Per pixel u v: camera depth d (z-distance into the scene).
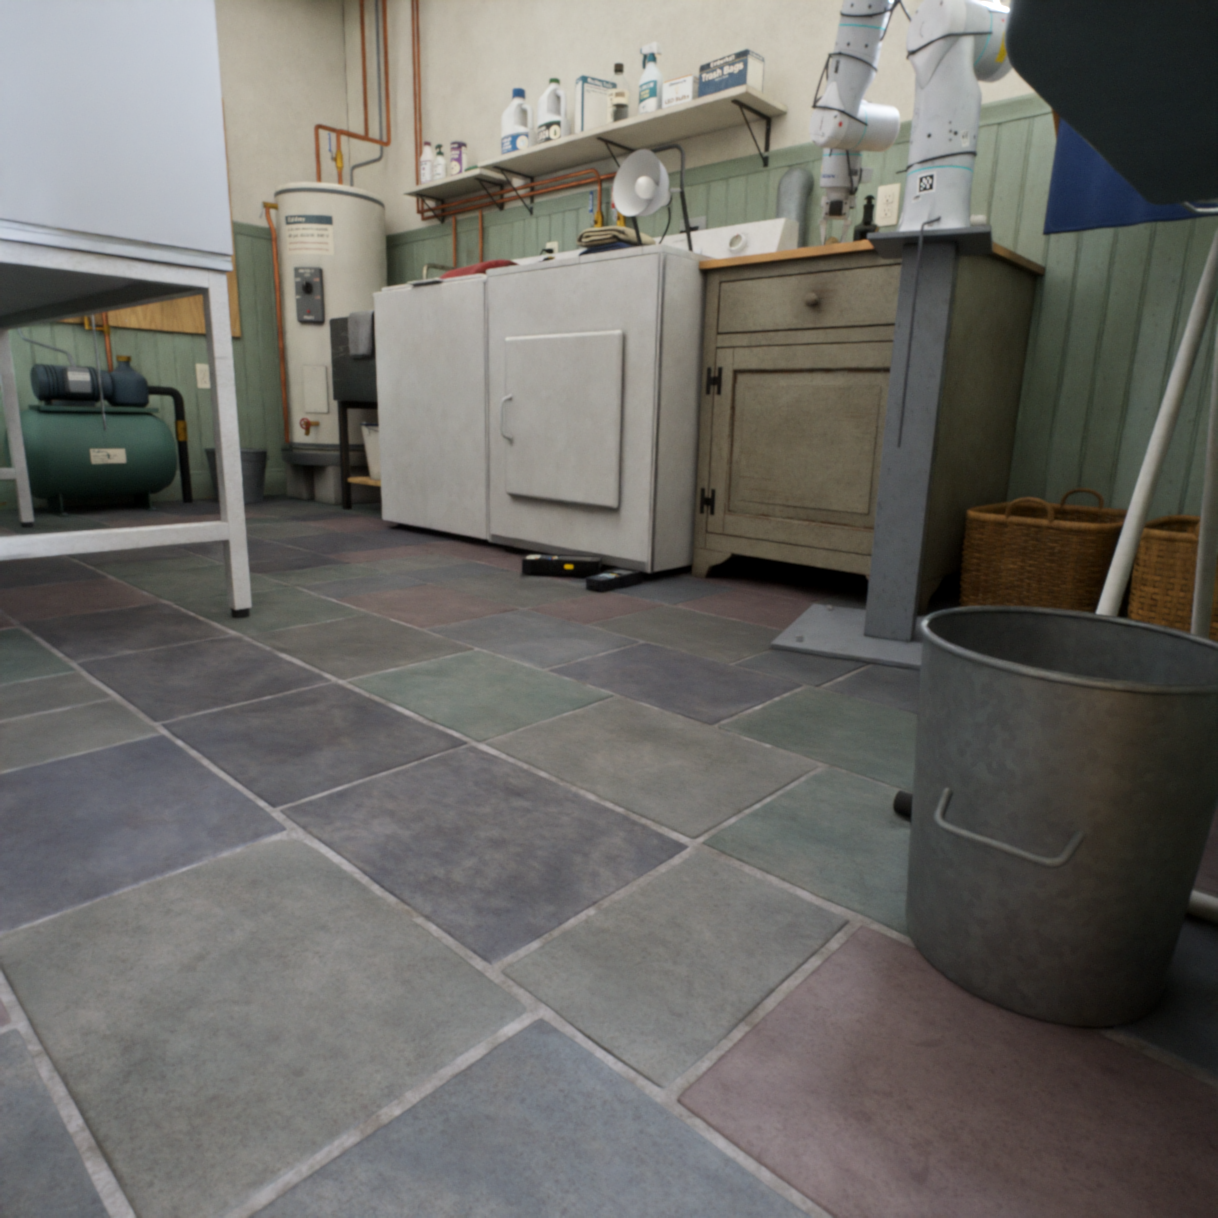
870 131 1.935
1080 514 2.210
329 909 0.801
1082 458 2.257
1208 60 0.846
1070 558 1.844
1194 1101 0.601
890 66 2.445
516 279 2.567
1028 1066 0.629
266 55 4.002
